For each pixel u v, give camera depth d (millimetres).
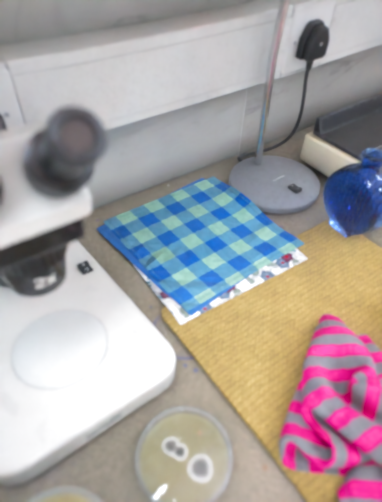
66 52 472
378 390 436
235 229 652
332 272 597
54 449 388
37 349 454
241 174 726
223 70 613
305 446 410
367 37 767
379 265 611
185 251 612
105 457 416
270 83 651
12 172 284
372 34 771
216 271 583
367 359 467
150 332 475
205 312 537
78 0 493
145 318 490
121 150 646
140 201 696
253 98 752
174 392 464
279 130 851
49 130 231
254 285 571
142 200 698
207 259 602
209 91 622
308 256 617
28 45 476
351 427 406
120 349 459
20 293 359
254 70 649
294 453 420
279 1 634
